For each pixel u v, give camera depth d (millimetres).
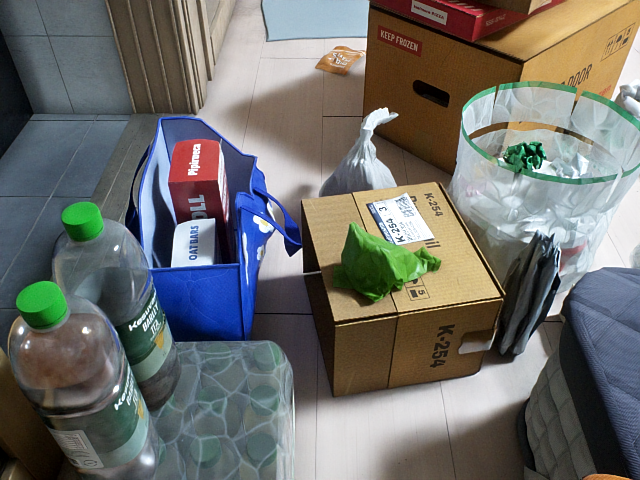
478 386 837
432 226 833
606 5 1134
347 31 1751
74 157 1272
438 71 1107
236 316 768
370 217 848
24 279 999
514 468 746
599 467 553
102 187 1185
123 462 517
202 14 1408
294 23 1801
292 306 951
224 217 871
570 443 623
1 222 1111
